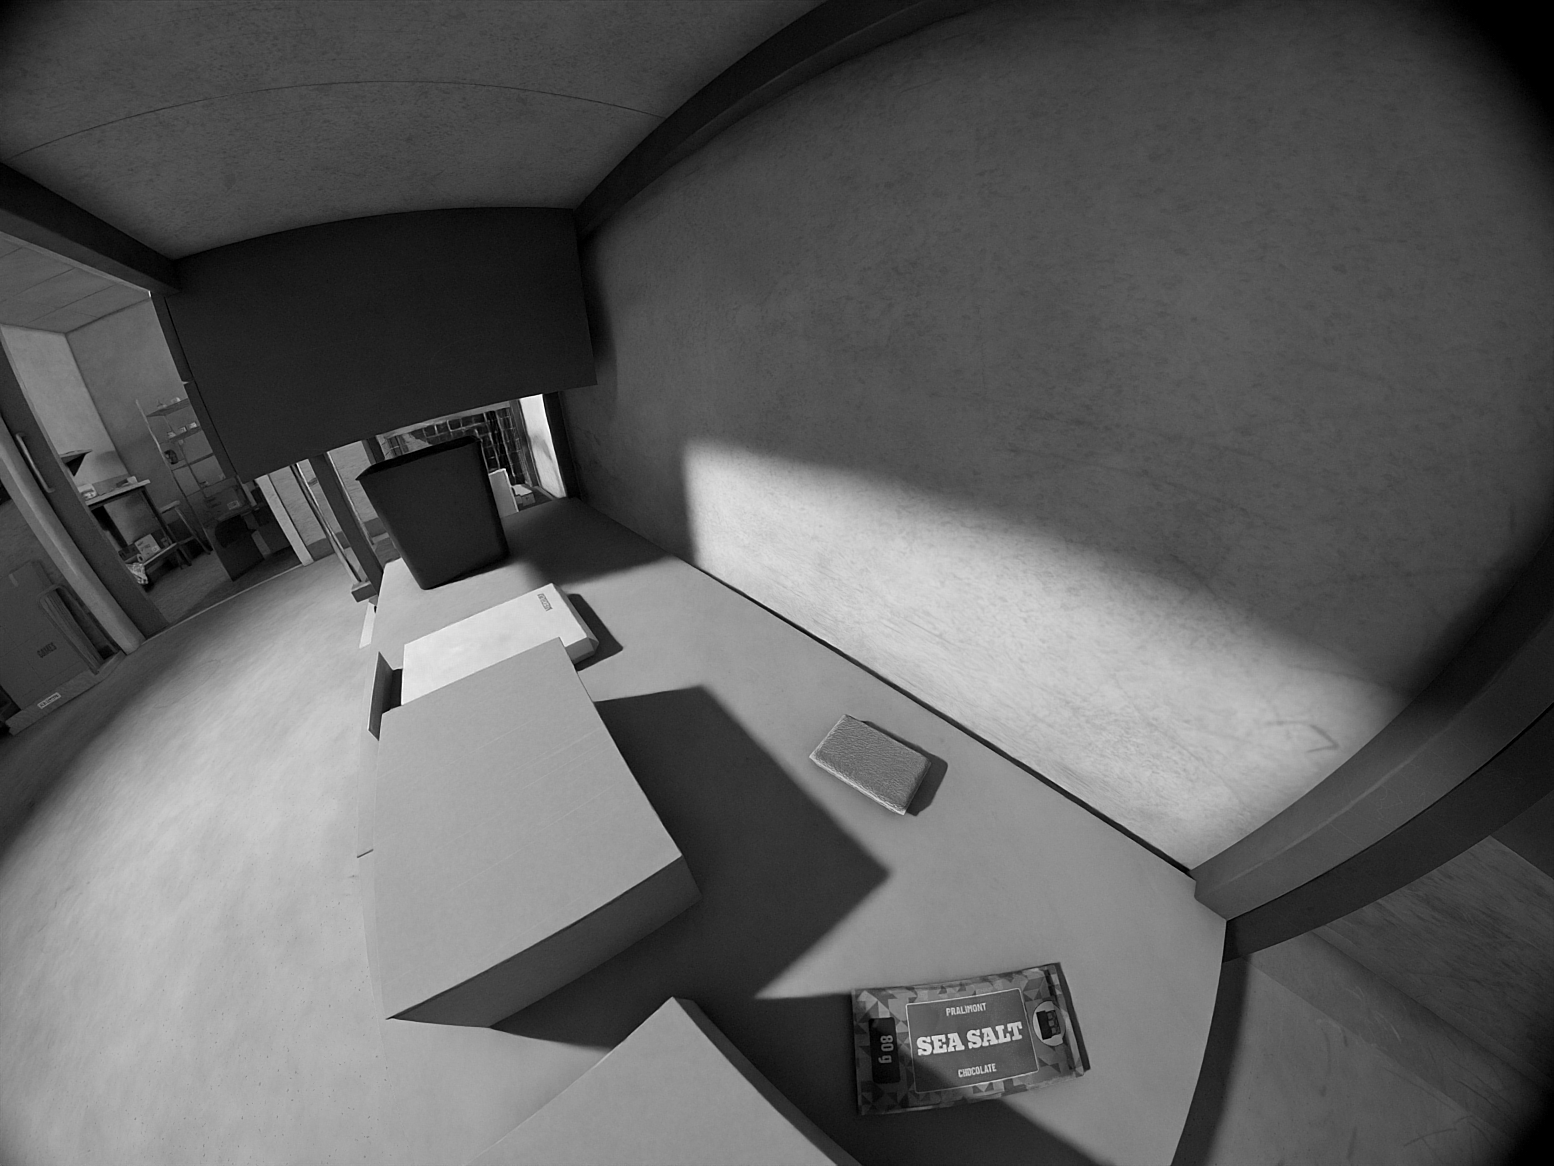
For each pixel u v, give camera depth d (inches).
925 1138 4.83
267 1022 8.72
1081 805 12.28
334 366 14.31
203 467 85.29
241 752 22.43
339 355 14.23
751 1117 4.30
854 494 15.74
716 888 10.47
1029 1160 3.87
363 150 7.20
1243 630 6.50
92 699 25.20
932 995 7.23
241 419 12.00
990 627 13.25
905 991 7.49
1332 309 2.65
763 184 11.26
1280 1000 6.90
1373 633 3.73
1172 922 7.19
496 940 6.07
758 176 11.18
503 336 19.73
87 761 16.99
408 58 4.33
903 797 11.74
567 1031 7.10
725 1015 7.61
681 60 7.15
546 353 21.98
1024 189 6.18
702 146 11.88
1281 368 4.00
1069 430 8.59
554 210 17.32
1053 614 11.11
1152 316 5.71
